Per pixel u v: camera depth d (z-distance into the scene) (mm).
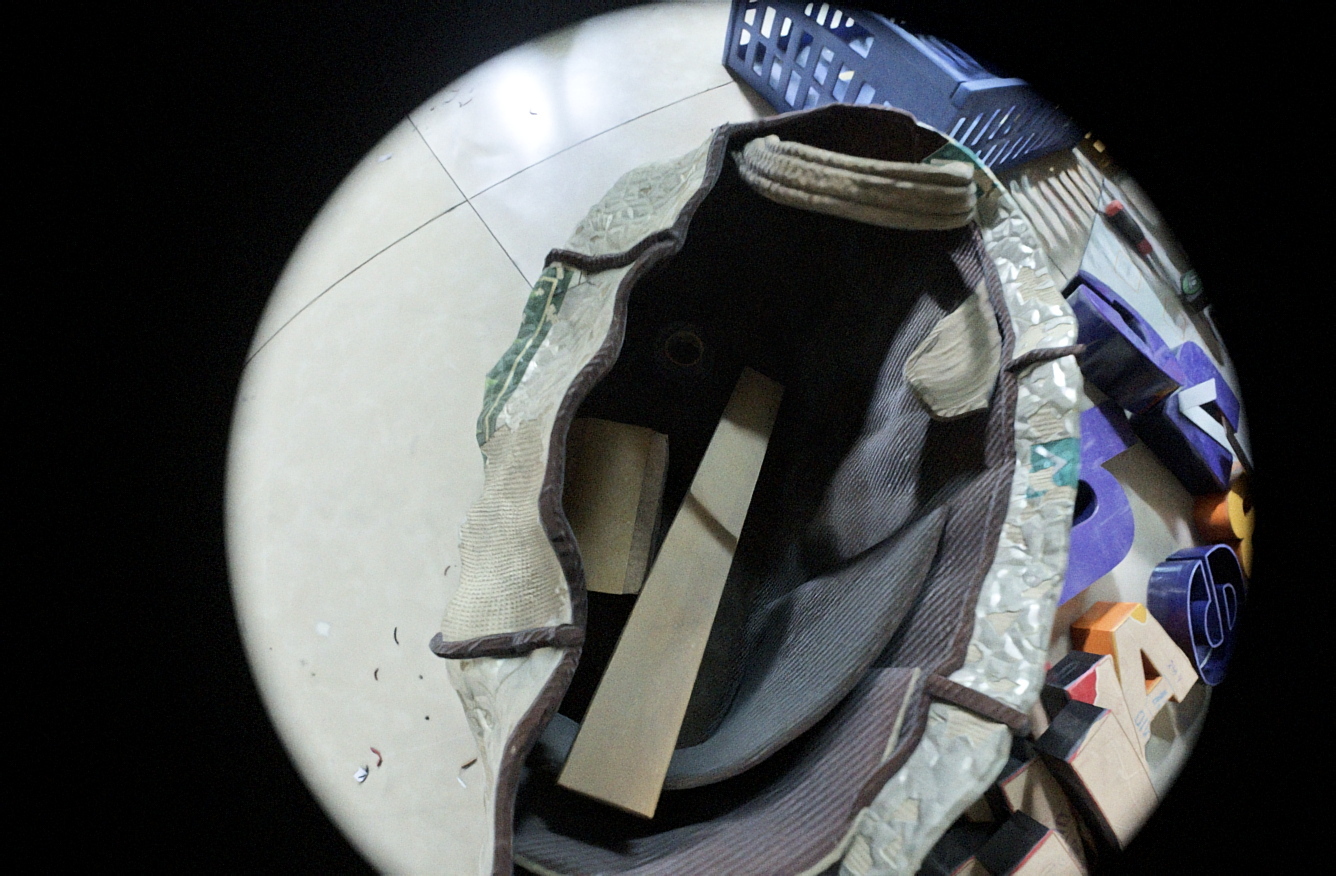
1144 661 436
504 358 260
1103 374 439
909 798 175
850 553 333
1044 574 203
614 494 332
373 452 395
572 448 331
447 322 423
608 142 480
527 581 196
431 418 409
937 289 315
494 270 438
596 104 486
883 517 315
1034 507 218
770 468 446
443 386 414
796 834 196
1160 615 483
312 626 364
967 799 160
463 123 457
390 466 397
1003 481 234
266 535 367
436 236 433
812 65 430
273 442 379
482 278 435
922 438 294
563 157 469
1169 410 480
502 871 128
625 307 206
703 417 442
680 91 507
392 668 372
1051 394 222
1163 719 489
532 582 195
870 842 173
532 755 200
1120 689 380
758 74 502
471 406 416
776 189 231
